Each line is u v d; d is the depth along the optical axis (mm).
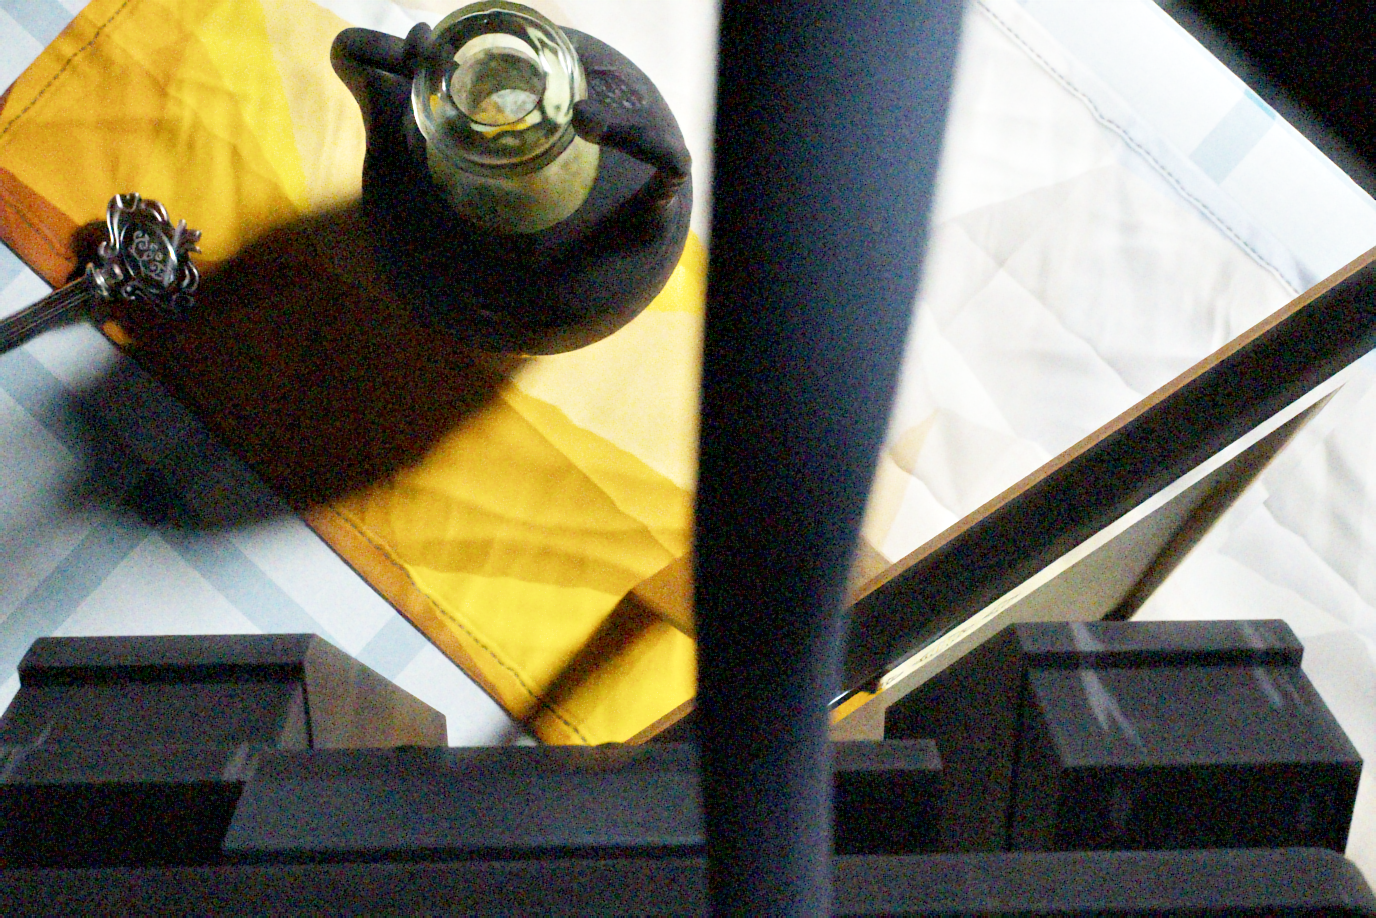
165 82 442
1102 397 445
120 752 126
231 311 438
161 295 431
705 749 50
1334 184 455
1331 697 440
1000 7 455
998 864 114
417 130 362
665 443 439
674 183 329
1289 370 218
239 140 442
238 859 116
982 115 452
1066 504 215
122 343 436
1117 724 135
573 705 431
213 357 437
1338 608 442
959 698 173
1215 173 453
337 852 116
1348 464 446
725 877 55
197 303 438
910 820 126
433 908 110
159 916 109
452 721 431
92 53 443
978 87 452
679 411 440
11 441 433
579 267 366
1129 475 215
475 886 112
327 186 442
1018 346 445
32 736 134
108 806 124
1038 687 140
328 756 126
